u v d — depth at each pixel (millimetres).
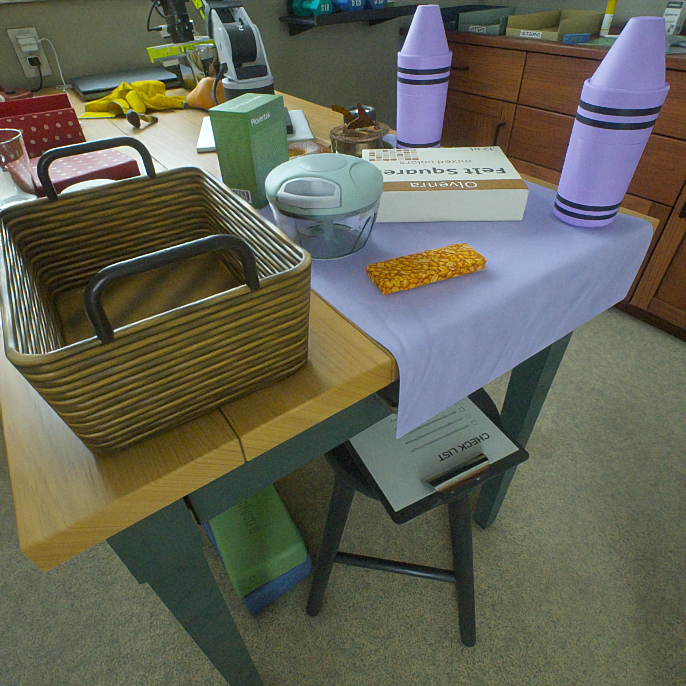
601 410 1288
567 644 858
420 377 403
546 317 488
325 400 354
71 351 246
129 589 964
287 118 875
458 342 412
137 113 1010
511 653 851
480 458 634
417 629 887
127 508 293
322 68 1768
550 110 1637
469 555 733
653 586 930
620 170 485
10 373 381
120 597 952
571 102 1428
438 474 621
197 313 276
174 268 489
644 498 1079
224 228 447
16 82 1287
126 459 310
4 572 1001
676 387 1344
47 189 406
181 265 494
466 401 731
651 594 919
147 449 315
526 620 892
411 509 594
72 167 689
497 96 1631
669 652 843
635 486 1103
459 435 680
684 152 1235
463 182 552
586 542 1004
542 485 1115
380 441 677
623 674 820
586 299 526
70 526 275
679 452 1172
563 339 669
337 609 919
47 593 964
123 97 1077
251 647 874
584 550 991
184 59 1443
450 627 887
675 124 1228
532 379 714
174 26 1114
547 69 1449
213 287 458
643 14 1558
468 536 710
